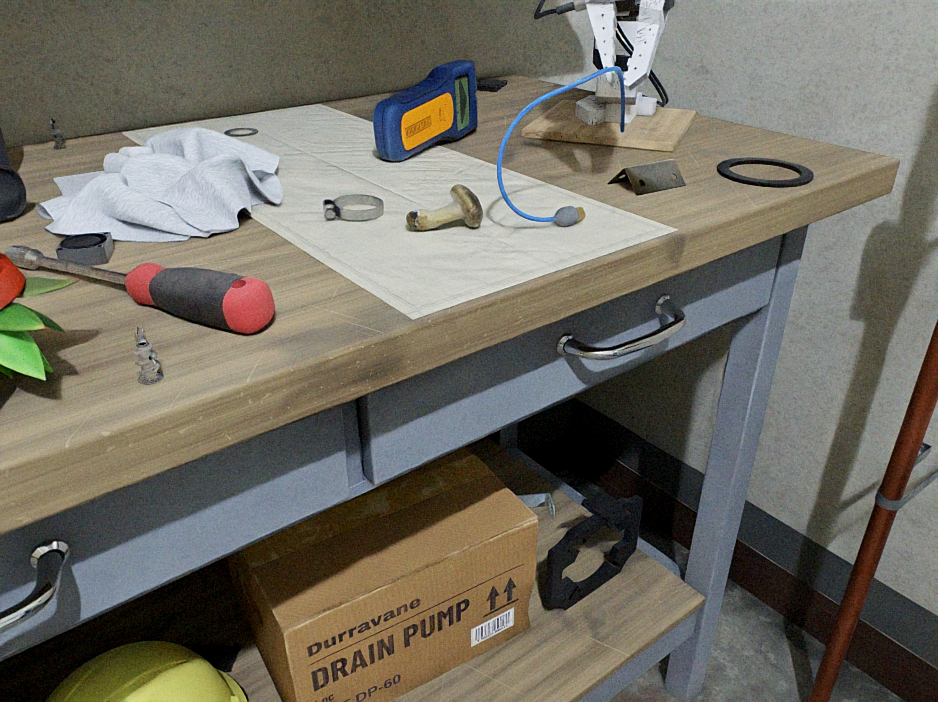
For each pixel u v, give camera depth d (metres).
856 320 1.112
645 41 0.607
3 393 0.405
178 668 0.826
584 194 0.697
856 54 0.999
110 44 0.860
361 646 0.888
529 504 1.275
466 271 0.544
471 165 0.773
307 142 0.850
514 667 1.007
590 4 0.616
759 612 1.402
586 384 0.709
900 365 1.081
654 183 0.705
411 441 0.594
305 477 0.542
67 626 0.471
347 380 0.458
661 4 0.592
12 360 0.370
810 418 1.223
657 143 0.820
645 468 1.568
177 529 0.492
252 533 0.532
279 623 0.818
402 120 0.755
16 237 0.601
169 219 0.599
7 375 0.408
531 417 1.612
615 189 0.710
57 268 0.528
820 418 1.209
